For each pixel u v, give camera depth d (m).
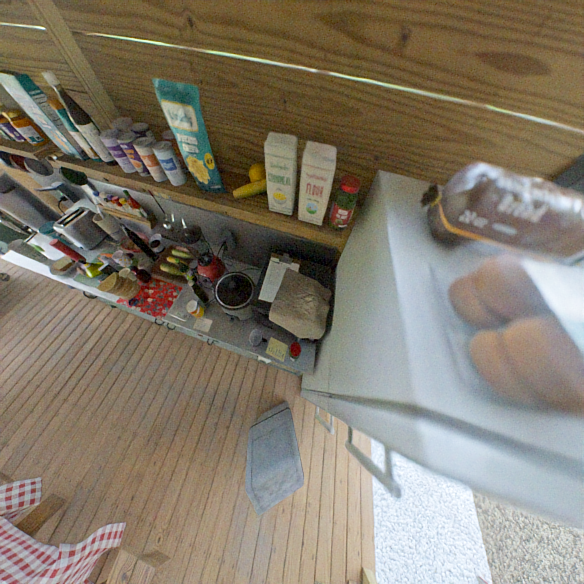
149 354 1.705
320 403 0.701
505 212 0.271
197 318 1.012
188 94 0.410
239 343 0.960
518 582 1.152
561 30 0.285
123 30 0.456
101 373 1.585
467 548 1.219
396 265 0.314
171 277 1.127
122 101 0.608
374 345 0.334
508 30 0.302
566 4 0.267
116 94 0.594
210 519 1.196
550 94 0.339
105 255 1.152
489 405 0.206
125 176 0.627
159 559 1.062
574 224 0.250
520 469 0.179
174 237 1.254
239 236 1.013
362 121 0.466
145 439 1.379
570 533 1.291
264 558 1.129
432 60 0.355
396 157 0.506
